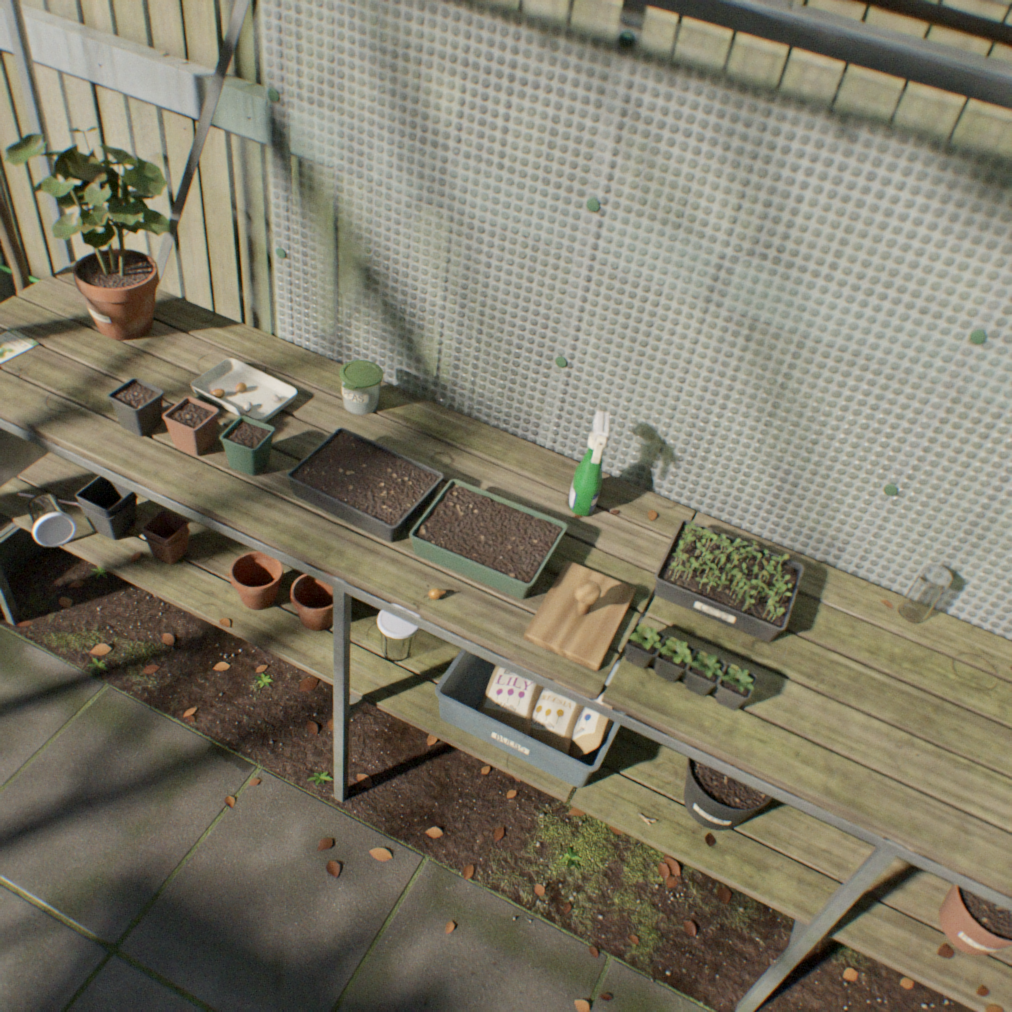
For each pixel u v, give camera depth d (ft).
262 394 6.329
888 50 4.117
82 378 6.235
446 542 5.399
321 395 6.412
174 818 6.932
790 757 4.858
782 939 6.854
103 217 5.940
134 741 7.319
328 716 7.682
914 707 5.179
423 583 5.368
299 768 7.325
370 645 6.788
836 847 6.127
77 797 6.953
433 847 7.014
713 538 5.547
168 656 7.894
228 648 8.015
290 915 6.549
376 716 7.738
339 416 6.284
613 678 5.068
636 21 4.506
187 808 6.997
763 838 6.108
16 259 6.766
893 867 6.077
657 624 5.368
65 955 6.200
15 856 6.603
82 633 7.947
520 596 5.343
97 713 7.447
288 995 6.194
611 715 5.023
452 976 6.404
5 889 6.442
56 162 5.861
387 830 7.068
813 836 6.161
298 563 5.458
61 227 5.977
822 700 5.136
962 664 5.437
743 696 4.914
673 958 6.666
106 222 5.922
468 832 7.131
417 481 5.725
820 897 5.876
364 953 6.435
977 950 5.664
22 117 8.516
